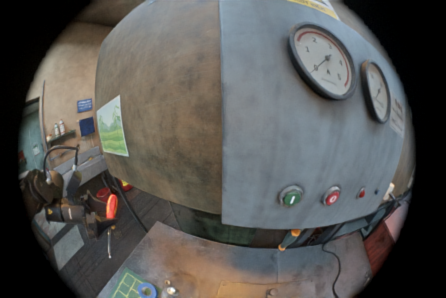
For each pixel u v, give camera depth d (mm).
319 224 118
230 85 92
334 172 87
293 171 105
